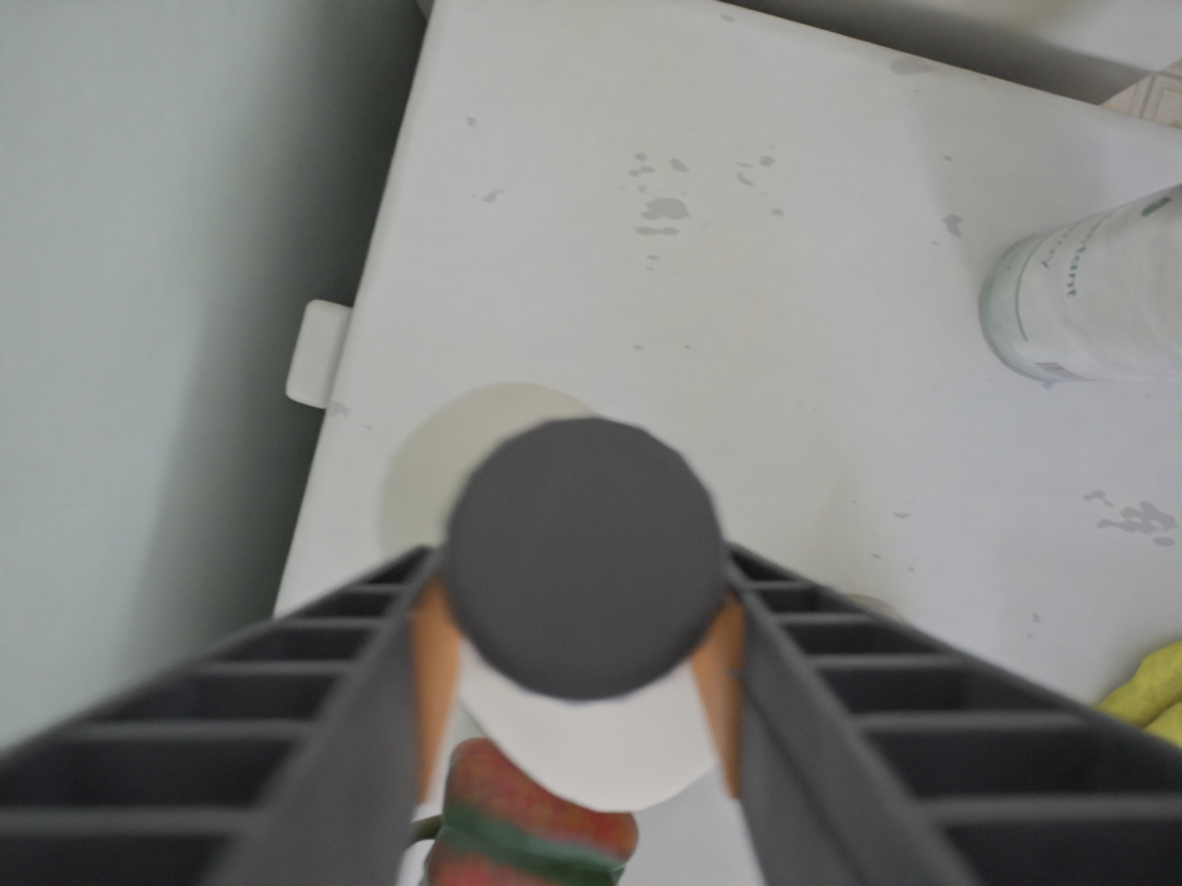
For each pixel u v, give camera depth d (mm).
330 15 515
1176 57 405
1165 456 425
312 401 461
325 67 528
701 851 447
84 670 452
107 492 426
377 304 435
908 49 473
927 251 423
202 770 60
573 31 423
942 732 60
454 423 129
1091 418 425
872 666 72
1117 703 422
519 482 90
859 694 72
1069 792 61
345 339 459
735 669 90
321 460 443
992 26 424
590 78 424
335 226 615
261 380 566
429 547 115
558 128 426
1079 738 61
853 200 423
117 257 381
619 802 124
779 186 424
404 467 128
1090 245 329
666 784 123
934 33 447
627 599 88
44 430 365
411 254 433
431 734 92
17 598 380
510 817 382
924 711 72
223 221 461
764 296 428
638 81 423
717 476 434
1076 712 62
